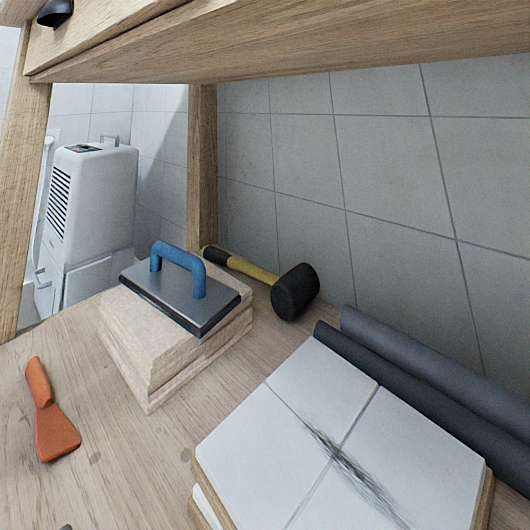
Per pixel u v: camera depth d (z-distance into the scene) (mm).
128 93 1459
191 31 200
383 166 568
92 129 1307
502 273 427
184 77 596
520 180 429
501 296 423
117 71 437
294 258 673
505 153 446
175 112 1156
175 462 316
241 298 496
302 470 278
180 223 1010
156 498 288
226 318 467
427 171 515
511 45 316
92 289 812
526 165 427
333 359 393
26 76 587
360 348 412
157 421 357
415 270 503
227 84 952
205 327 419
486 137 465
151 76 545
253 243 766
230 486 268
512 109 449
